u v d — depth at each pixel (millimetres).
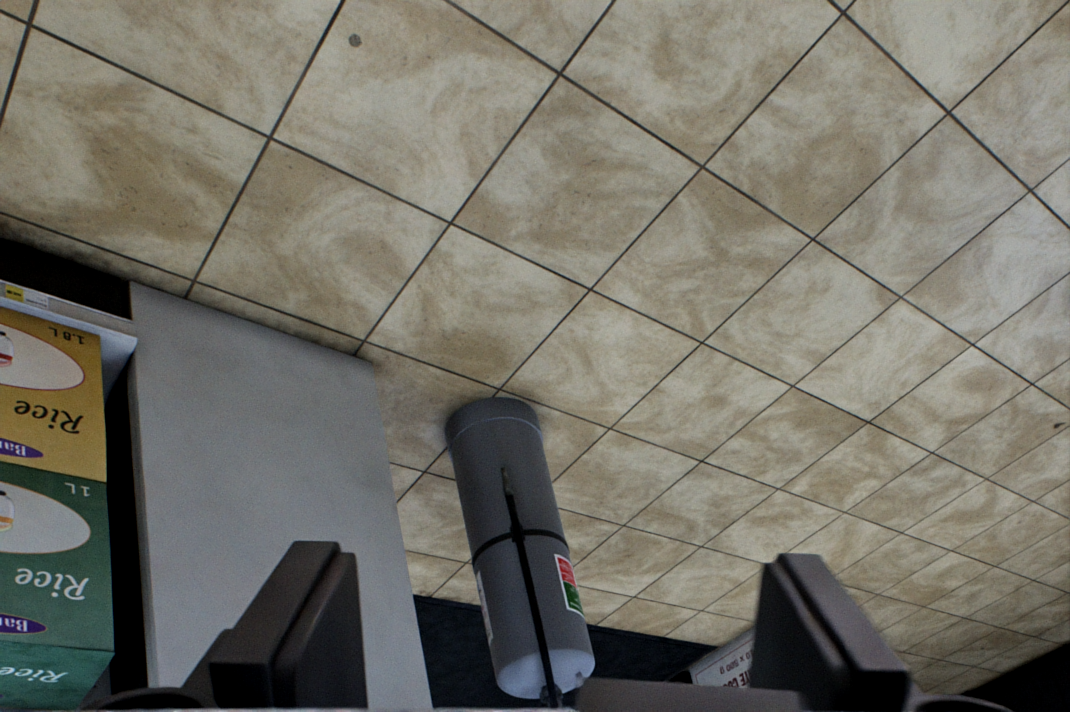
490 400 2066
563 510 2530
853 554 3162
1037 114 1722
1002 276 2095
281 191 1520
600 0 1366
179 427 1547
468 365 1966
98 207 1472
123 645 1528
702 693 62
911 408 2474
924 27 1518
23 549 1292
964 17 1518
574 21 1384
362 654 132
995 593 3763
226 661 92
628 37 1424
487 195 1614
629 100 1516
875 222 1868
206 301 1675
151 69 1310
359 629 130
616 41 1425
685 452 2420
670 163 1639
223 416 1611
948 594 3661
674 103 1539
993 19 1532
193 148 1424
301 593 108
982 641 4241
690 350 2080
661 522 2699
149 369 1554
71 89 1309
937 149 1742
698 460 2465
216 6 1258
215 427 1592
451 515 2432
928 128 1695
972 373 2397
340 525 1679
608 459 2371
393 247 1664
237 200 1516
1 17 1212
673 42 1447
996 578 3628
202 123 1393
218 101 1370
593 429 2250
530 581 1871
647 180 1660
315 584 113
